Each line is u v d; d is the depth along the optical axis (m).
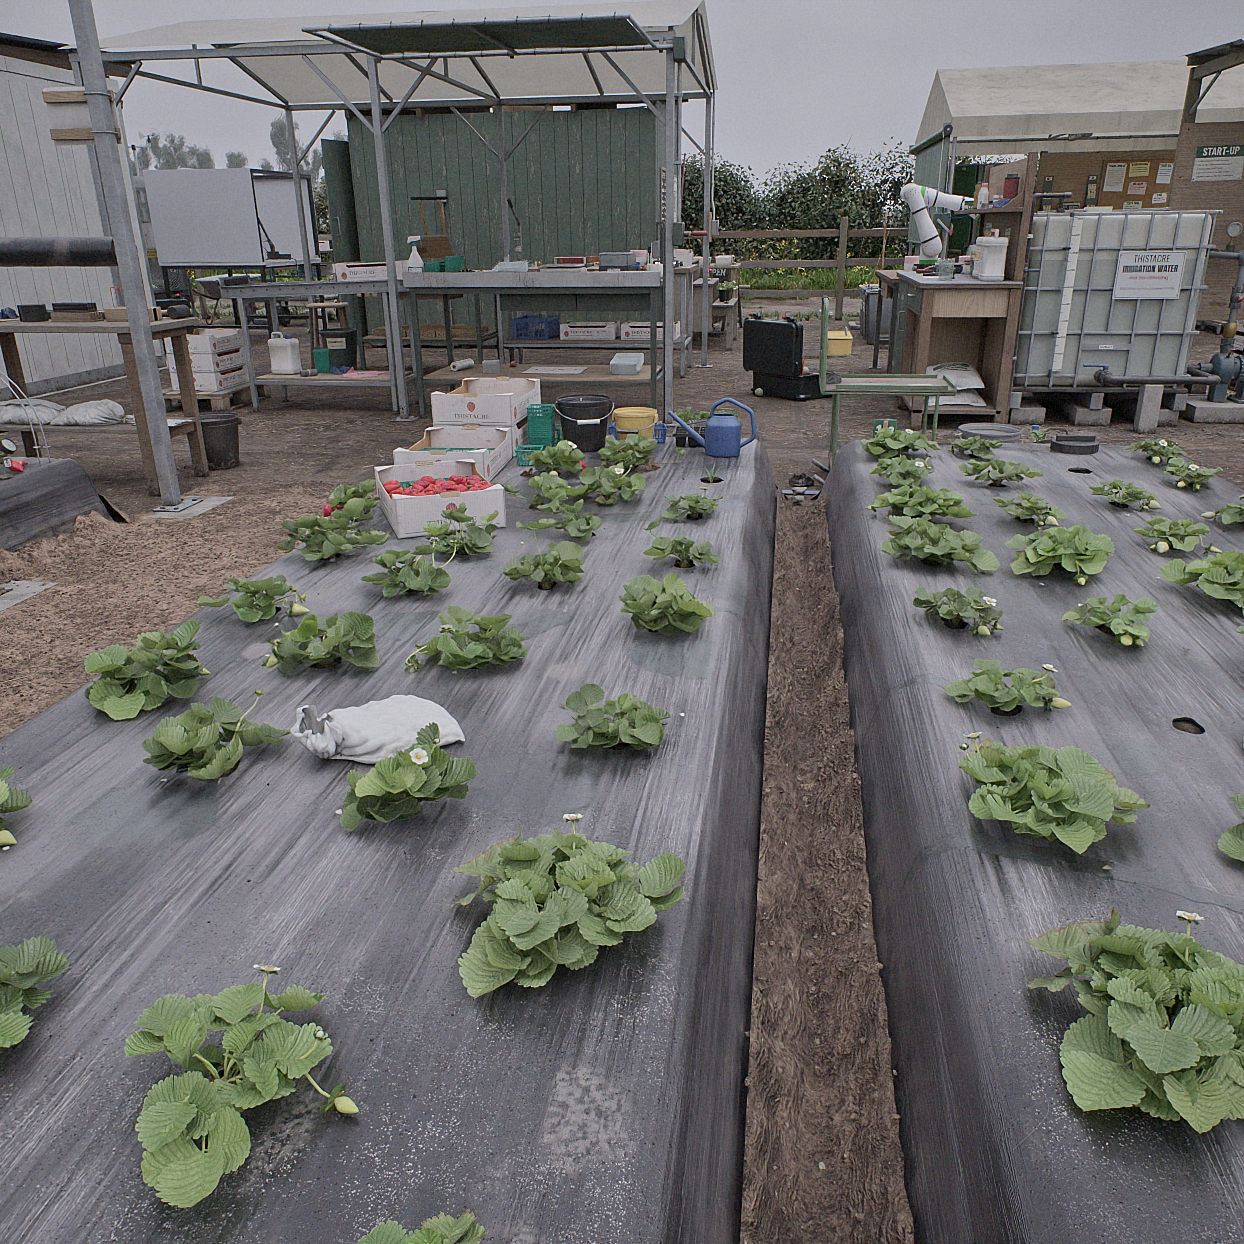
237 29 6.497
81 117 4.044
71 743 1.839
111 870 1.468
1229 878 1.421
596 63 7.699
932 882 1.486
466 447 4.037
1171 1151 1.009
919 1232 1.137
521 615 2.415
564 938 1.248
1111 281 5.810
